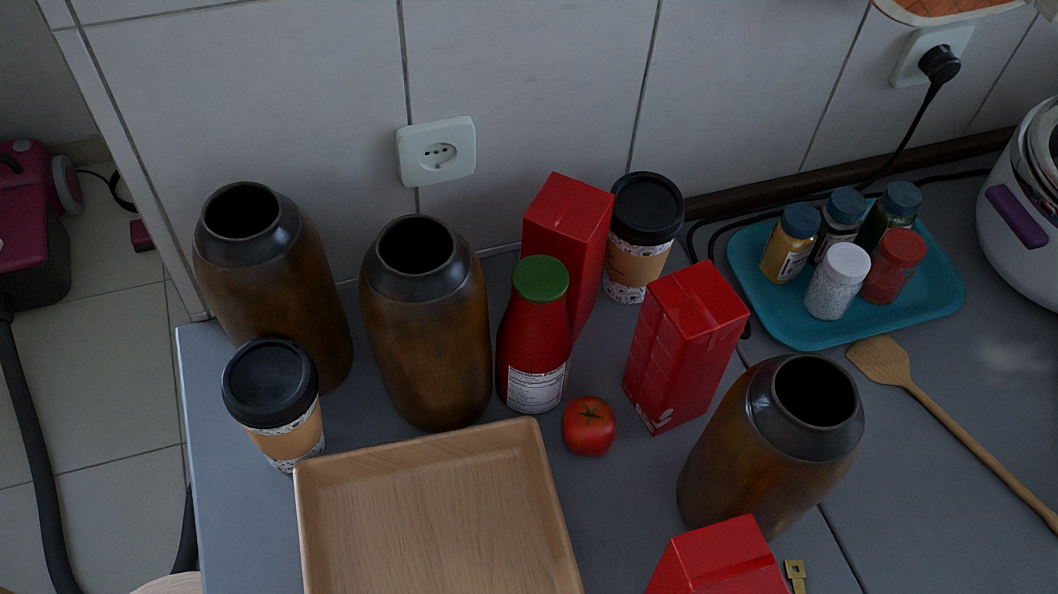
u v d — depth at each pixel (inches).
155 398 77.30
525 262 32.87
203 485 35.92
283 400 31.80
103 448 74.43
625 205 37.79
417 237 33.20
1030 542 36.00
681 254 43.81
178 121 31.35
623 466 37.17
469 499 35.81
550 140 38.14
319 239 33.17
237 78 30.67
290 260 31.30
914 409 39.32
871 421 38.89
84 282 83.98
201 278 31.62
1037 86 46.40
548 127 37.45
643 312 34.15
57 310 82.06
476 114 35.55
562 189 35.47
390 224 30.83
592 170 40.64
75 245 86.43
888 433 38.58
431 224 31.69
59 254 80.61
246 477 36.20
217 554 34.34
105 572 68.56
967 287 43.37
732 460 29.37
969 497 37.02
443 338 31.25
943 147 47.22
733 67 38.00
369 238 39.63
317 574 32.92
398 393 34.84
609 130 38.79
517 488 36.16
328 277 34.08
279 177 34.99
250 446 36.99
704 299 32.65
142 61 29.00
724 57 37.33
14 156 82.26
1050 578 35.18
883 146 46.46
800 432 27.19
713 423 30.85
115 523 70.80
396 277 29.76
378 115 34.00
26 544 69.54
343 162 35.41
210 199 31.17
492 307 41.52
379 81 32.69
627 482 36.77
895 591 34.62
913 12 34.76
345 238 39.13
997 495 37.12
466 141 35.96
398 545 34.60
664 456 37.51
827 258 39.10
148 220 34.68
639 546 35.23
